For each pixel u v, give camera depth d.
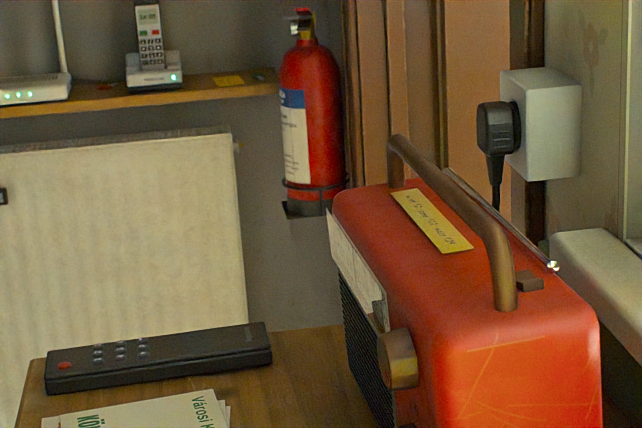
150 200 2.203
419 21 1.892
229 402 0.836
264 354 0.880
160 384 0.869
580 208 0.888
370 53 1.897
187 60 2.233
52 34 2.185
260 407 0.826
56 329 2.258
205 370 0.876
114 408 0.828
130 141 2.234
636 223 0.803
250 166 2.315
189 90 2.105
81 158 2.159
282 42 2.246
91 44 2.200
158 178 2.195
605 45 0.802
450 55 1.860
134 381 0.869
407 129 1.934
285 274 2.397
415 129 1.948
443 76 1.892
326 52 2.020
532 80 0.877
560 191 0.933
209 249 2.250
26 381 0.890
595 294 0.740
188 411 0.817
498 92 1.887
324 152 2.046
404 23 1.878
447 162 1.924
